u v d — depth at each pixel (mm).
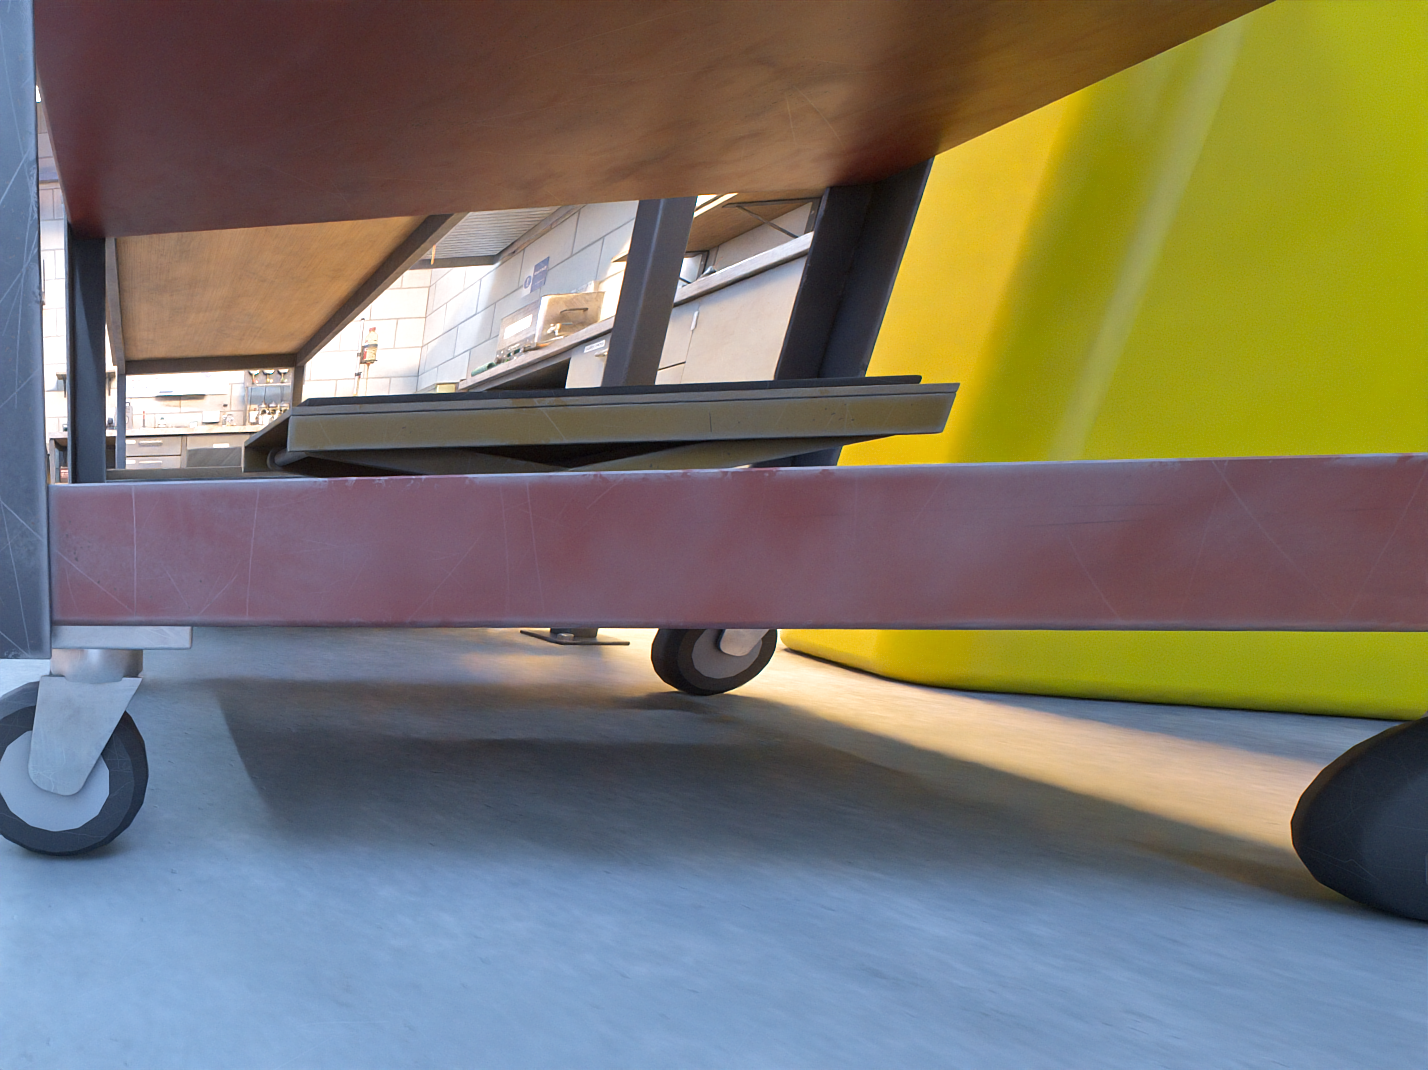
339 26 322
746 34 331
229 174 458
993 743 435
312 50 338
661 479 193
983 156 529
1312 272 422
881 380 297
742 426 303
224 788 382
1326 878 251
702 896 267
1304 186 414
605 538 199
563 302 2623
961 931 243
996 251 514
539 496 198
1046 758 408
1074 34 335
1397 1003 205
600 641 777
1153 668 502
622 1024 201
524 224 3261
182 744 458
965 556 189
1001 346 508
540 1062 188
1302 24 399
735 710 516
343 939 244
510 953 234
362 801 362
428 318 4592
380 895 272
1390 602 180
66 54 338
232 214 518
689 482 192
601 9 313
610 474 194
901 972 222
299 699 567
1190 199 434
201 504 211
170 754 439
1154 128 435
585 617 207
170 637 241
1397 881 236
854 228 497
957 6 315
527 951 235
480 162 448
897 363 599
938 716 493
